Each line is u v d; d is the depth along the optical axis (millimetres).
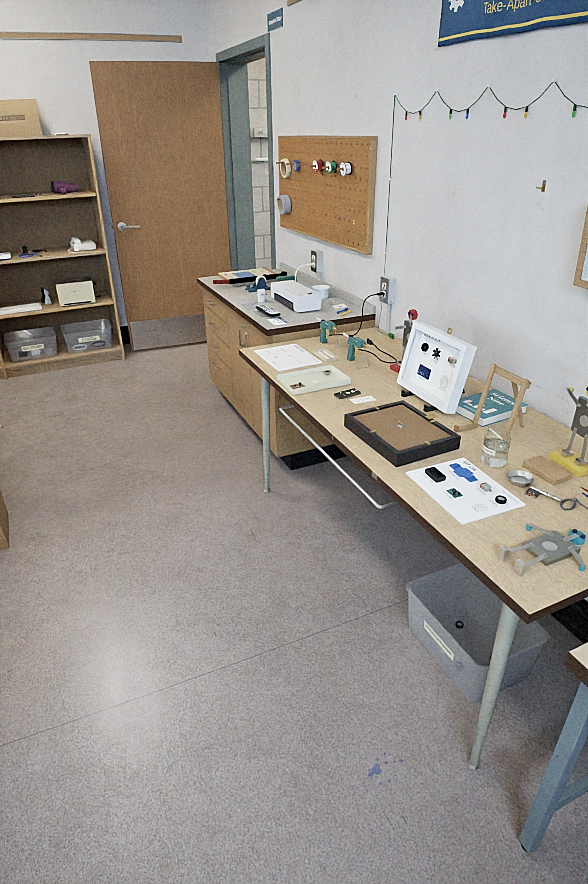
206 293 3550
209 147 4187
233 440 3359
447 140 2109
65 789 1568
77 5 3714
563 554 1297
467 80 1949
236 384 3373
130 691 1856
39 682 1885
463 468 1643
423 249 2387
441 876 1368
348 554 2452
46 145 3997
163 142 4068
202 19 4057
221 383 3678
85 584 2302
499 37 1781
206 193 4331
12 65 3715
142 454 3227
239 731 1728
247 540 2543
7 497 2858
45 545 2522
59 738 1706
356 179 2681
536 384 1978
